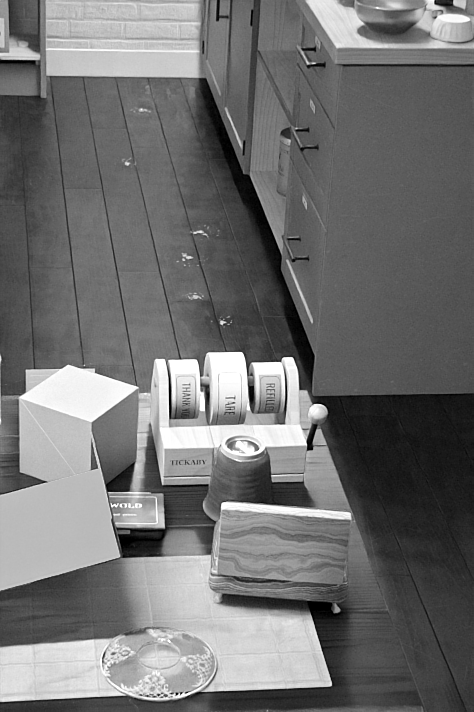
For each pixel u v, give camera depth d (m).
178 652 1.594
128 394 1.858
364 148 3.736
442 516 3.558
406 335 3.980
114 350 4.199
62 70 6.258
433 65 3.665
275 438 1.880
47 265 4.663
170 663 1.578
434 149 3.760
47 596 1.666
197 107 6.018
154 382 1.926
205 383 1.929
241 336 4.311
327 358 3.981
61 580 1.693
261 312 4.452
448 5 3.958
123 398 1.849
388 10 3.650
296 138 3.991
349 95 3.672
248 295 4.548
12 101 5.964
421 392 4.062
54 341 4.229
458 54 3.648
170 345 4.242
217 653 1.595
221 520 1.592
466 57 3.654
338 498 1.867
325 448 1.968
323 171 3.890
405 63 3.641
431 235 3.862
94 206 5.088
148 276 4.630
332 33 3.701
